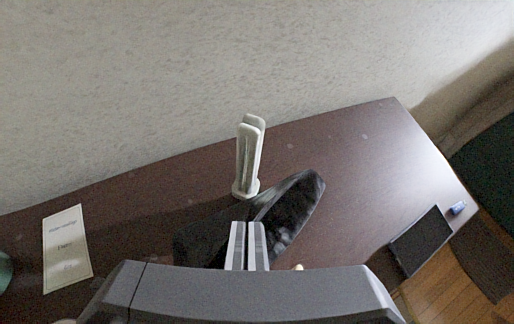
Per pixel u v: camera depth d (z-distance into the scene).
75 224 0.297
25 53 0.167
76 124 0.259
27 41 0.161
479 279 1.011
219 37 0.260
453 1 0.336
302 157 0.397
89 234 0.294
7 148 0.229
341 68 0.396
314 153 0.403
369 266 0.306
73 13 0.161
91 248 0.284
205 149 0.390
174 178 0.358
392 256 0.314
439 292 0.976
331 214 0.346
